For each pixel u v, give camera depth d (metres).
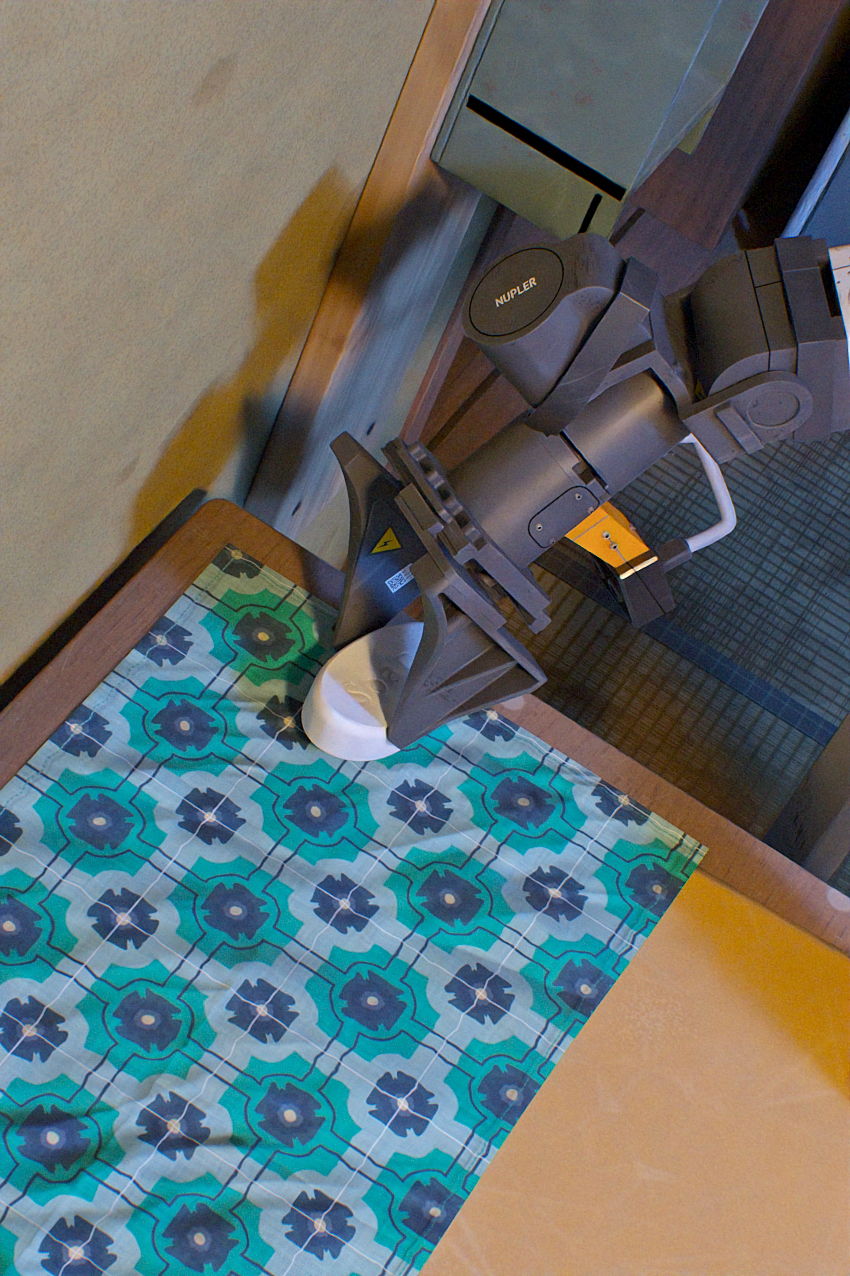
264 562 1.383
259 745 1.306
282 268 1.331
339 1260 1.144
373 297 1.442
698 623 2.493
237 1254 1.131
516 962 1.270
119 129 1.003
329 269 1.418
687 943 1.310
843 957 1.334
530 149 1.335
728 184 2.784
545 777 1.348
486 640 1.269
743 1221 1.219
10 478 1.132
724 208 2.804
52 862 1.227
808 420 1.225
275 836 1.273
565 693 2.388
